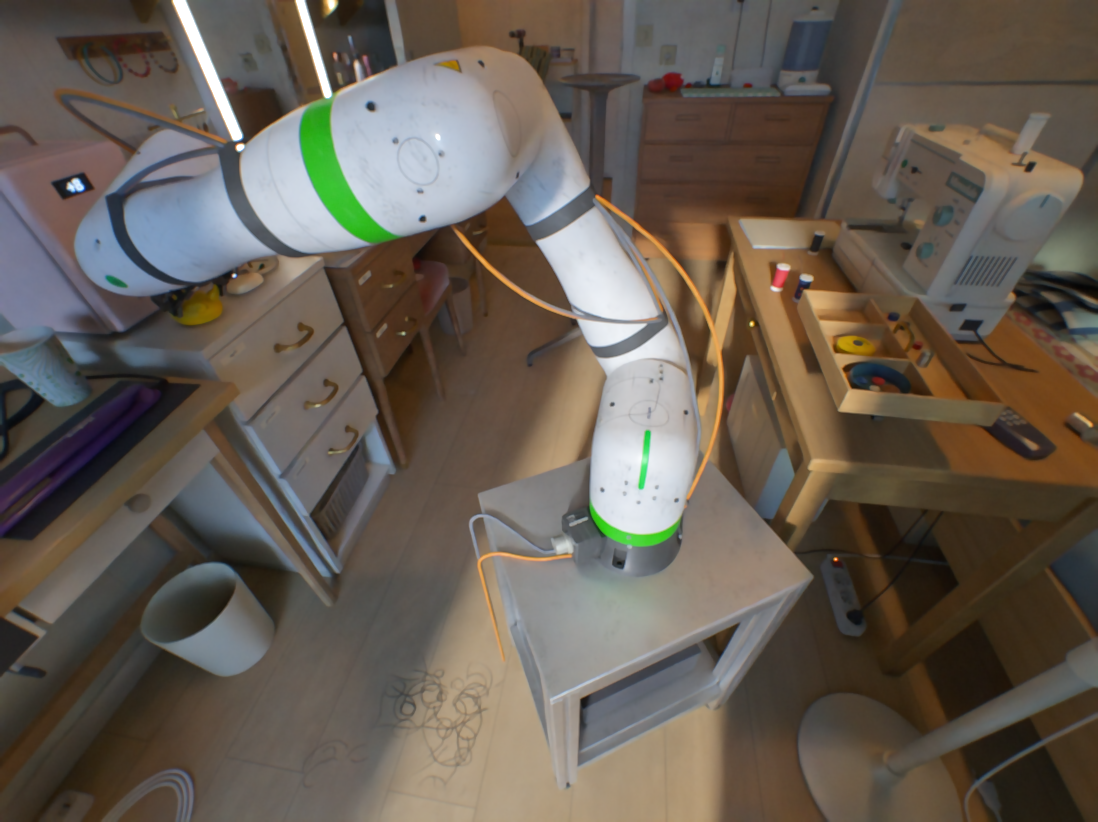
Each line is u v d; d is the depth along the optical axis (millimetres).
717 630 650
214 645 1024
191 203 449
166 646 971
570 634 610
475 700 1080
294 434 1021
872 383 641
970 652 1133
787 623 1196
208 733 1043
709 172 2243
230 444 869
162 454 660
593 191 556
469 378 2020
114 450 651
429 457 1669
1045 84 1757
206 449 816
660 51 2328
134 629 1060
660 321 639
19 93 830
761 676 1104
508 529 730
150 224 465
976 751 985
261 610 1159
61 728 983
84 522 569
